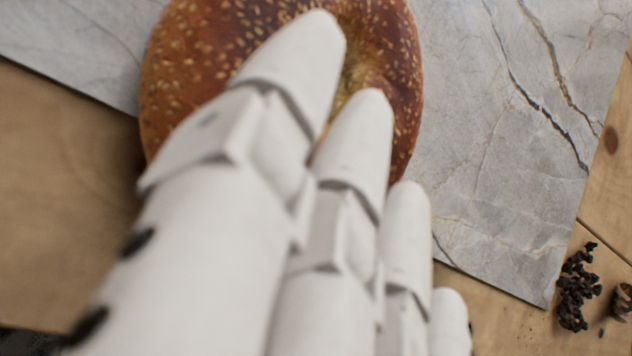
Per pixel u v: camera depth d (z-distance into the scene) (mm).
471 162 228
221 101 54
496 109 236
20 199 113
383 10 148
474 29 216
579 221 324
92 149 122
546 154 276
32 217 115
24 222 114
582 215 323
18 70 110
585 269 338
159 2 126
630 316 412
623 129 350
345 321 50
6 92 109
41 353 544
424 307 77
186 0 110
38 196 115
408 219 87
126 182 128
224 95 55
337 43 76
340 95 150
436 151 210
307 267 55
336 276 54
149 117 111
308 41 66
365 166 73
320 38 70
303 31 68
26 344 527
